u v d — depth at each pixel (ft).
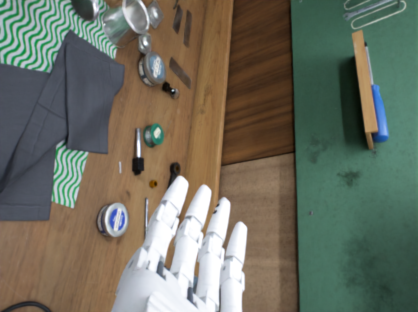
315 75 2.129
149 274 0.370
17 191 1.374
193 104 2.853
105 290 1.729
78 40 1.781
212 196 2.288
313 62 2.181
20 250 1.361
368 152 1.709
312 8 2.381
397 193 1.544
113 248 1.819
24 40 1.500
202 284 0.497
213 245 0.585
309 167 1.902
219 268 0.552
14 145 1.381
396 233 1.483
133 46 2.220
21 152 1.372
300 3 2.485
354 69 1.955
